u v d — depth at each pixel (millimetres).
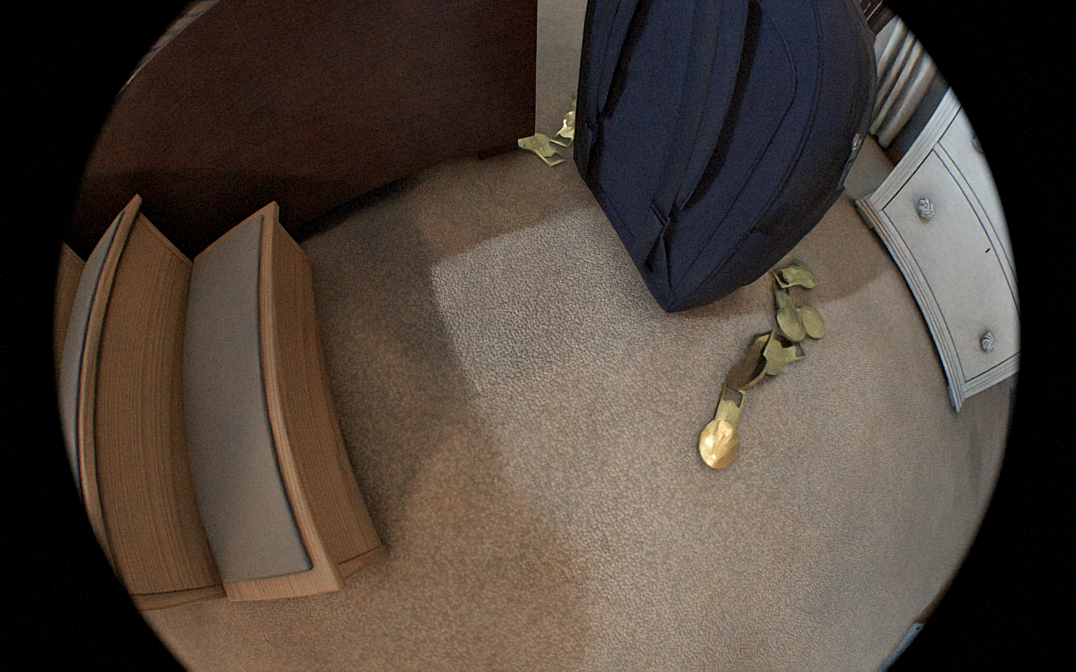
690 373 370
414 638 251
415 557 291
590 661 245
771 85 133
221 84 159
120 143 95
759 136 166
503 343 381
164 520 122
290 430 215
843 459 321
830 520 290
